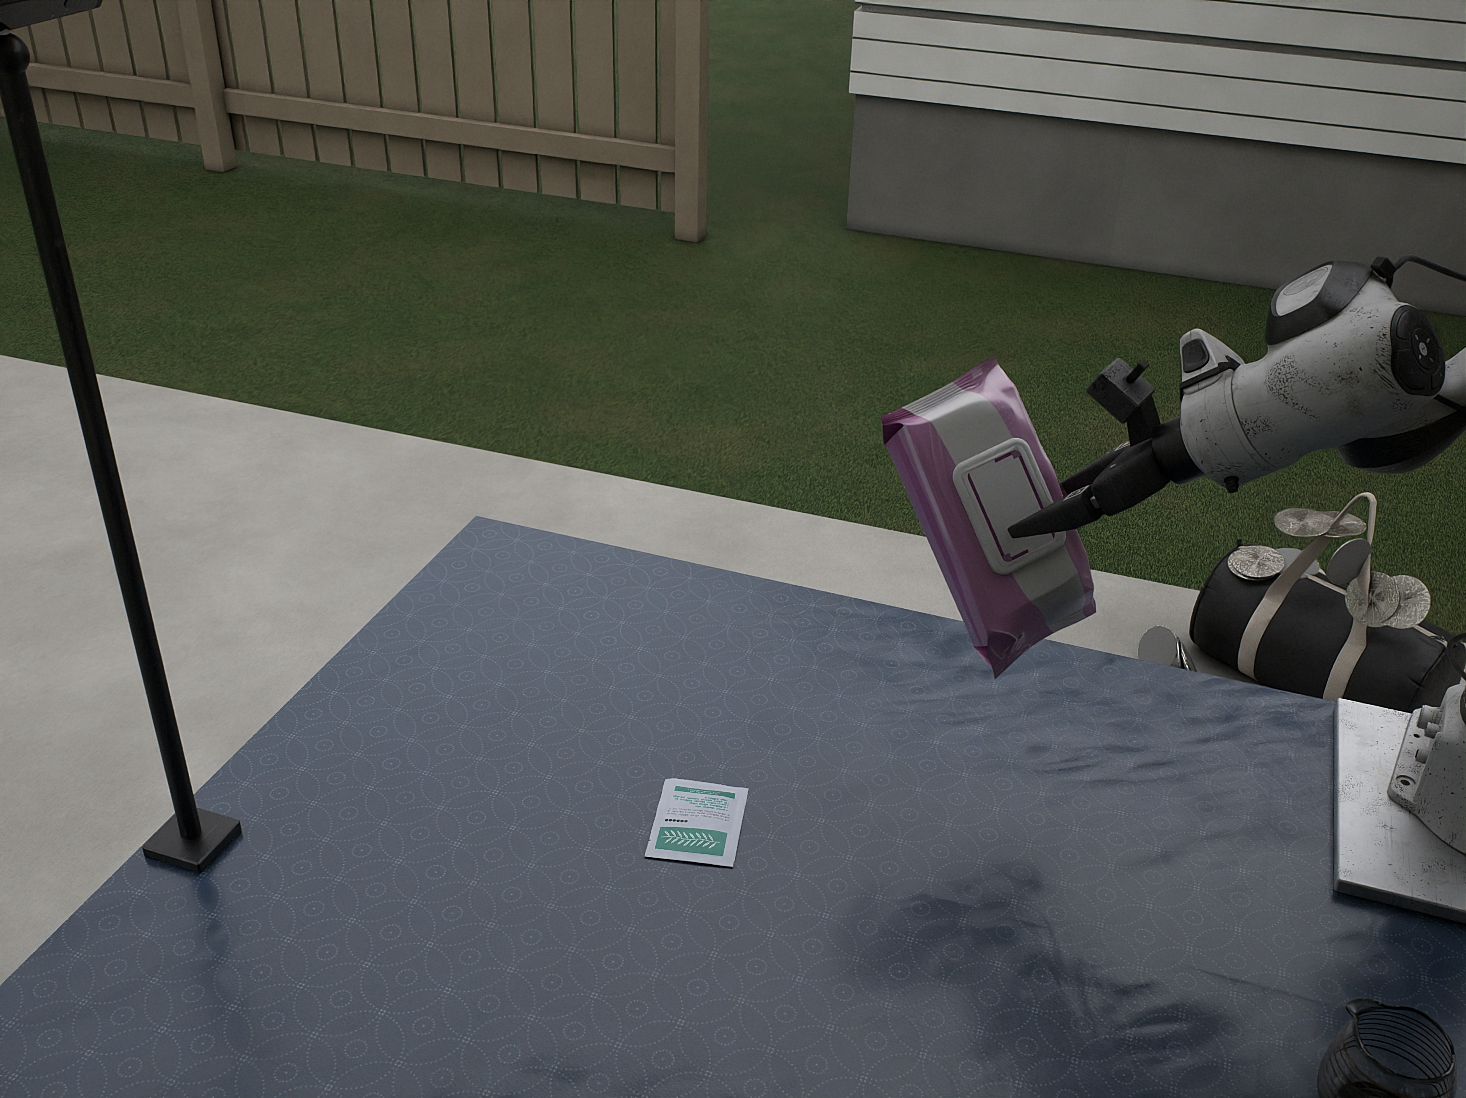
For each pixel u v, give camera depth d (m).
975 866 1.278
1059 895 1.251
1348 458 1.178
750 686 1.491
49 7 0.924
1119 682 1.514
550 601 1.613
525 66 5.147
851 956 1.186
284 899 1.223
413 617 1.580
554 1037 1.109
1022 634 1.273
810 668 1.520
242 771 1.359
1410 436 1.133
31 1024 1.106
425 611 1.590
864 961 1.182
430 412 3.966
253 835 1.287
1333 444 1.082
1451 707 1.330
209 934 1.187
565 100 5.162
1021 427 1.269
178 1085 1.063
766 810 1.333
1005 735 1.435
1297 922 1.232
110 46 5.684
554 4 4.996
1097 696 1.493
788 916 1.222
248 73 5.538
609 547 1.713
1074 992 1.160
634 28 4.944
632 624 1.580
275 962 1.164
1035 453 1.272
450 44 5.200
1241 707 1.484
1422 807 1.320
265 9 5.376
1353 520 2.825
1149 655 3.042
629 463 3.750
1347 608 2.782
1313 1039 1.127
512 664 1.512
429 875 1.251
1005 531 1.256
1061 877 1.270
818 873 1.266
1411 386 1.030
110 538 1.098
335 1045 1.097
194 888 1.230
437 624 1.570
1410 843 1.297
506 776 1.363
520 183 5.390
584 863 1.268
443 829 1.300
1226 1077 1.095
